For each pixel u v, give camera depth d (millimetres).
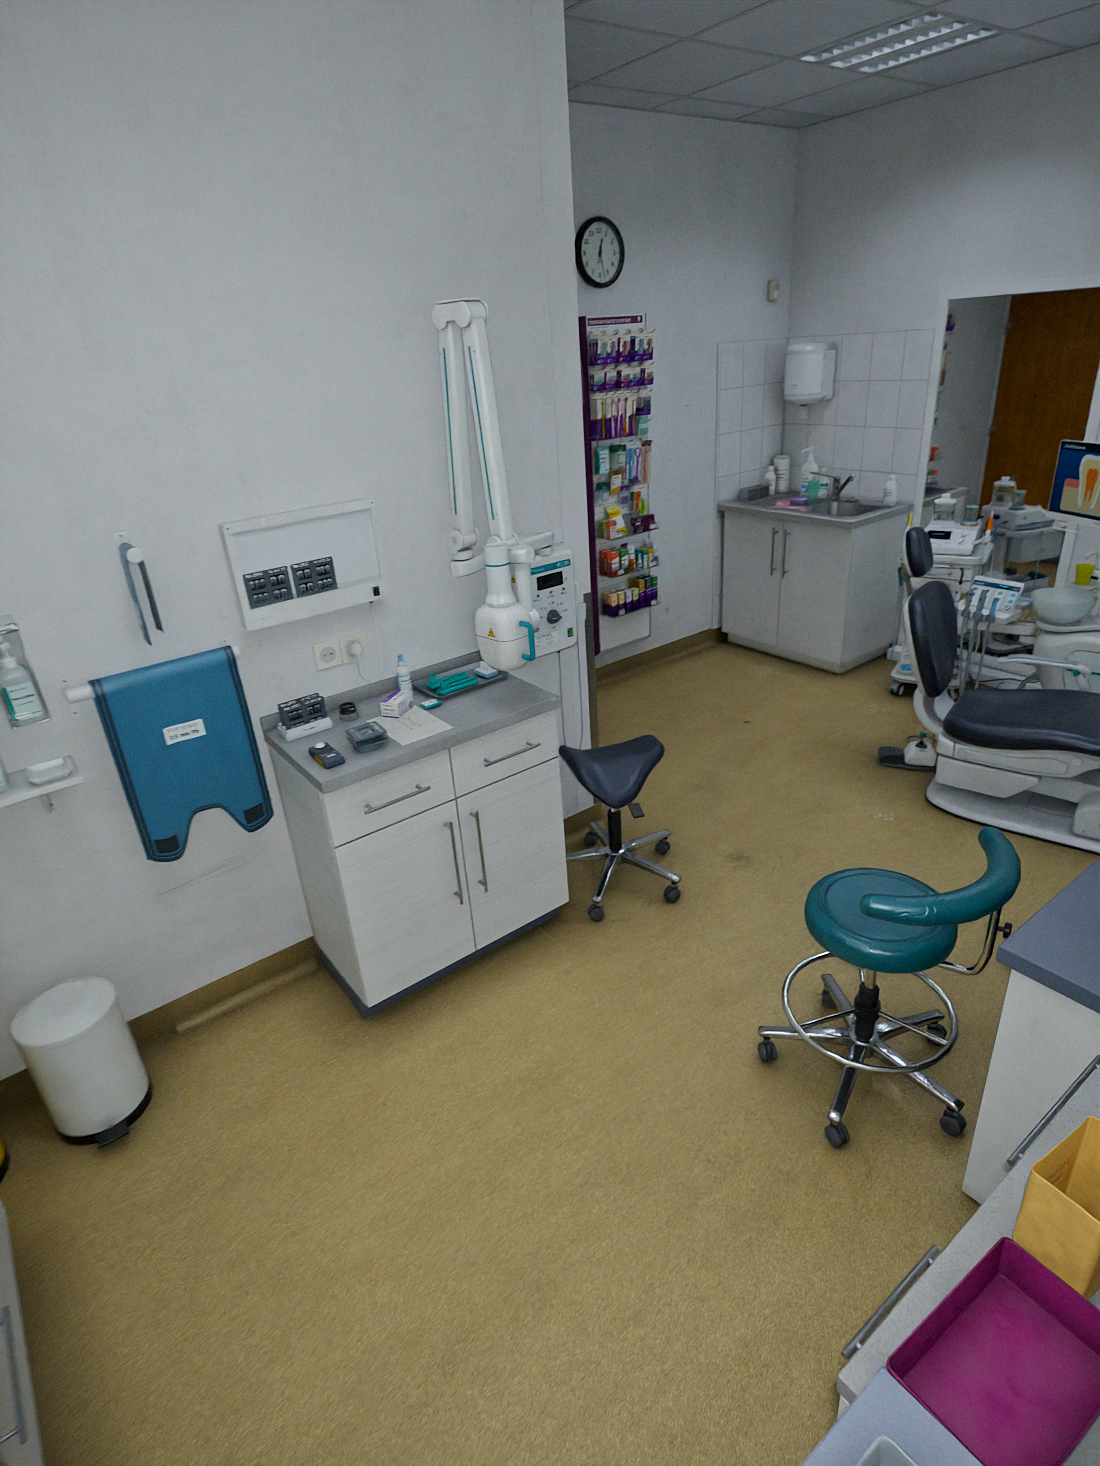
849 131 4383
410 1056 2459
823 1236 1894
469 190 2366
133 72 1830
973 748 3307
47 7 1713
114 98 1824
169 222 1955
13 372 1865
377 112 2156
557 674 3140
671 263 4357
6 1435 1327
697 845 3365
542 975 2736
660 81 3552
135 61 1826
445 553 2684
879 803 3562
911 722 4248
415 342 2407
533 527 2863
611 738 4313
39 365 1889
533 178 2471
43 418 1924
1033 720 3256
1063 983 1563
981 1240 1024
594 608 4711
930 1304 961
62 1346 1789
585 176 3901
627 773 2883
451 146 2297
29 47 1716
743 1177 2039
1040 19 3129
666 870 3039
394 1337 1761
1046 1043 1658
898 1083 2258
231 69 1937
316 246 2166
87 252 1879
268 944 2733
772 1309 1761
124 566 2068
